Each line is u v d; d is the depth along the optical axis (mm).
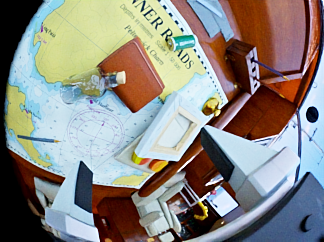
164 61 213
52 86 103
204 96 338
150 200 1242
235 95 435
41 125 106
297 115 934
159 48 190
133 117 248
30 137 80
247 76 301
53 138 138
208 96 348
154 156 269
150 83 195
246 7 185
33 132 89
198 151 462
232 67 329
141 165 319
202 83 304
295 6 111
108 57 136
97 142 222
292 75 346
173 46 177
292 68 327
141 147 235
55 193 428
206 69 283
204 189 2126
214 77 315
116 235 1333
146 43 172
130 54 147
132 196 1322
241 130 1099
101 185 308
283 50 272
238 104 427
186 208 3165
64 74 112
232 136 57
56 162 158
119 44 148
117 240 1268
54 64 89
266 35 245
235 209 2741
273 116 977
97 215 2205
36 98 81
